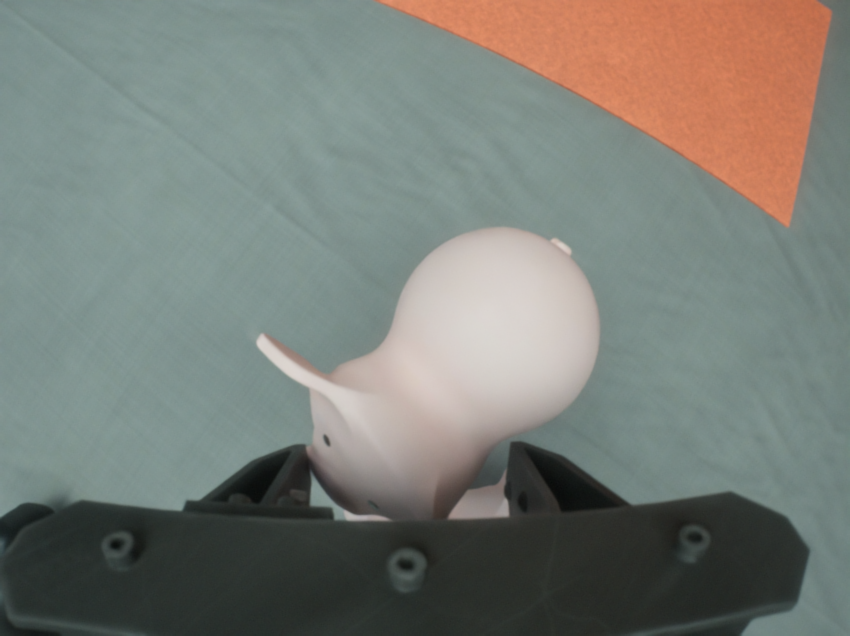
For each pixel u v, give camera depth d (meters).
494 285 0.117
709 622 0.050
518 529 0.066
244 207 0.307
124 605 0.052
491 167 0.319
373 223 0.311
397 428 0.114
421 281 0.129
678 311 0.321
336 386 0.116
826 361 0.327
